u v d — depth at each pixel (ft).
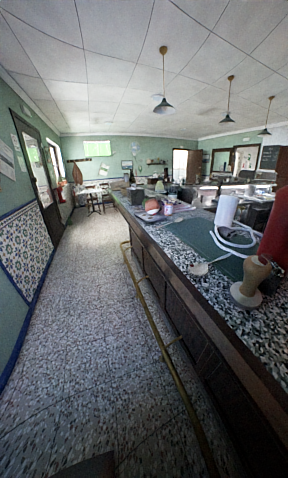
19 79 4.710
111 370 2.845
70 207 14.122
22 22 3.238
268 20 3.292
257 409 0.405
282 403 0.376
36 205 6.156
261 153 11.432
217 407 1.882
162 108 4.676
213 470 1.449
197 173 18.743
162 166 18.558
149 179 17.810
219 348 0.589
